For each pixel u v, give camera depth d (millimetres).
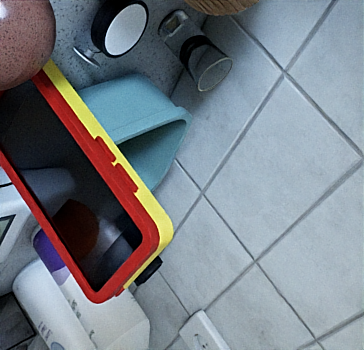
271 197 512
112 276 334
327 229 472
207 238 623
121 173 328
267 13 437
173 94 572
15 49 283
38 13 285
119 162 337
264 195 519
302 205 484
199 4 324
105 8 378
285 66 441
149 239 309
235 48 477
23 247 668
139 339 596
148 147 551
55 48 393
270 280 560
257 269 571
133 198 318
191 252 662
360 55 387
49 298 708
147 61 490
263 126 485
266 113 477
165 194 660
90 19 392
